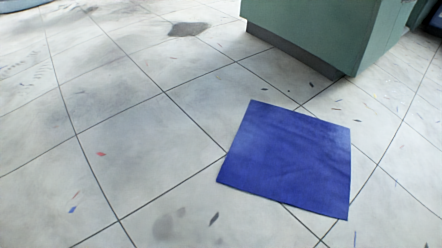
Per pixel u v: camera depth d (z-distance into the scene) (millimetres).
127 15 1218
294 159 602
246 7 988
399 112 772
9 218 417
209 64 879
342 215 494
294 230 475
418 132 704
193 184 543
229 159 591
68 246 402
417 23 1384
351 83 867
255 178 559
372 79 909
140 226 462
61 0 1604
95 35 1047
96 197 495
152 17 1187
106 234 439
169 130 650
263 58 932
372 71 958
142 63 869
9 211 428
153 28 1086
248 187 541
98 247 415
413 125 728
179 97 744
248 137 644
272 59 932
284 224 484
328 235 464
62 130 623
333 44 762
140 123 661
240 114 707
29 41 1055
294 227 480
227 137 644
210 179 554
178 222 477
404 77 971
